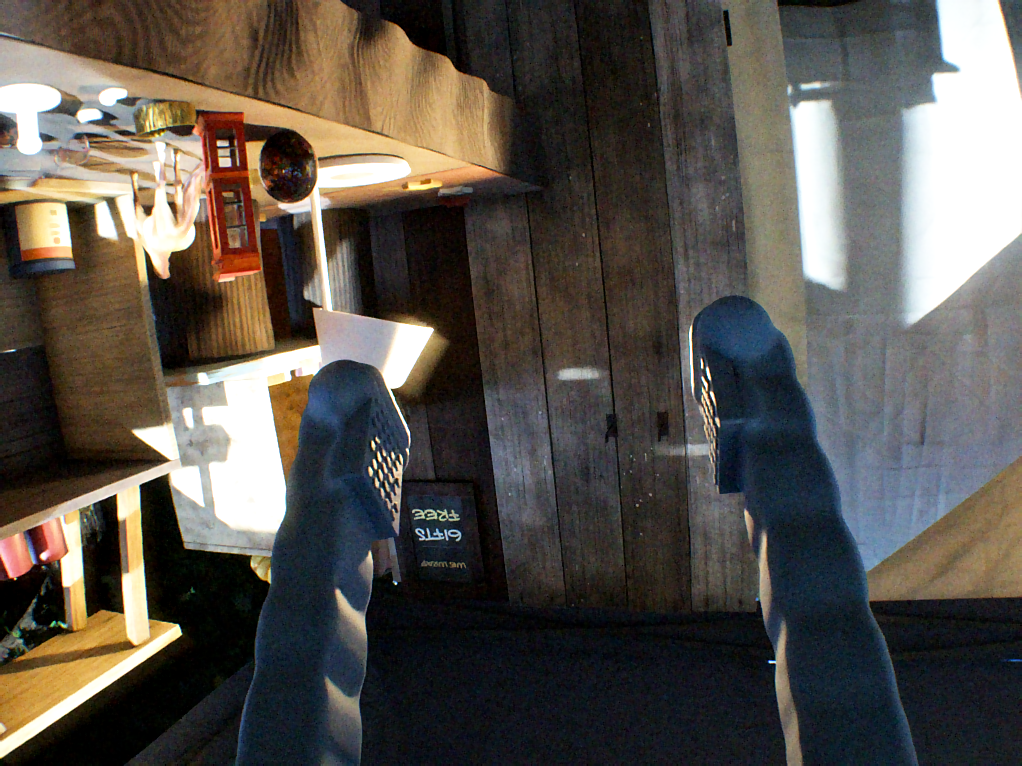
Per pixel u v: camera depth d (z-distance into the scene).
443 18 1.595
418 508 1.923
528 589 1.885
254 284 1.200
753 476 0.130
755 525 0.130
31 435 0.969
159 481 7.239
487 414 1.801
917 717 1.549
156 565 5.233
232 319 1.160
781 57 1.539
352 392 0.163
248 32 0.598
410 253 1.766
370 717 1.900
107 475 0.895
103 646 0.918
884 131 2.032
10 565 0.776
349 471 0.148
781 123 1.557
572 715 1.817
